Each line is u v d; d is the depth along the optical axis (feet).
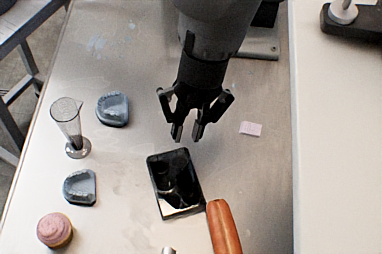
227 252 2.586
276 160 3.017
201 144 3.060
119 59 3.409
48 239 2.539
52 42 7.317
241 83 3.333
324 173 1.074
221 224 2.667
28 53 5.789
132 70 3.360
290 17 1.386
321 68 1.238
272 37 3.479
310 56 1.259
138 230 2.740
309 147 1.109
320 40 1.291
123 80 3.311
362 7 1.283
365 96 1.195
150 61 3.410
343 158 1.097
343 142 1.120
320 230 1.002
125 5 3.700
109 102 3.125
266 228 2.773
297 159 1.103
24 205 2.795
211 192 2.884
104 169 2.940
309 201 1.036
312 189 1.052
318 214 1.021
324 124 1.145
